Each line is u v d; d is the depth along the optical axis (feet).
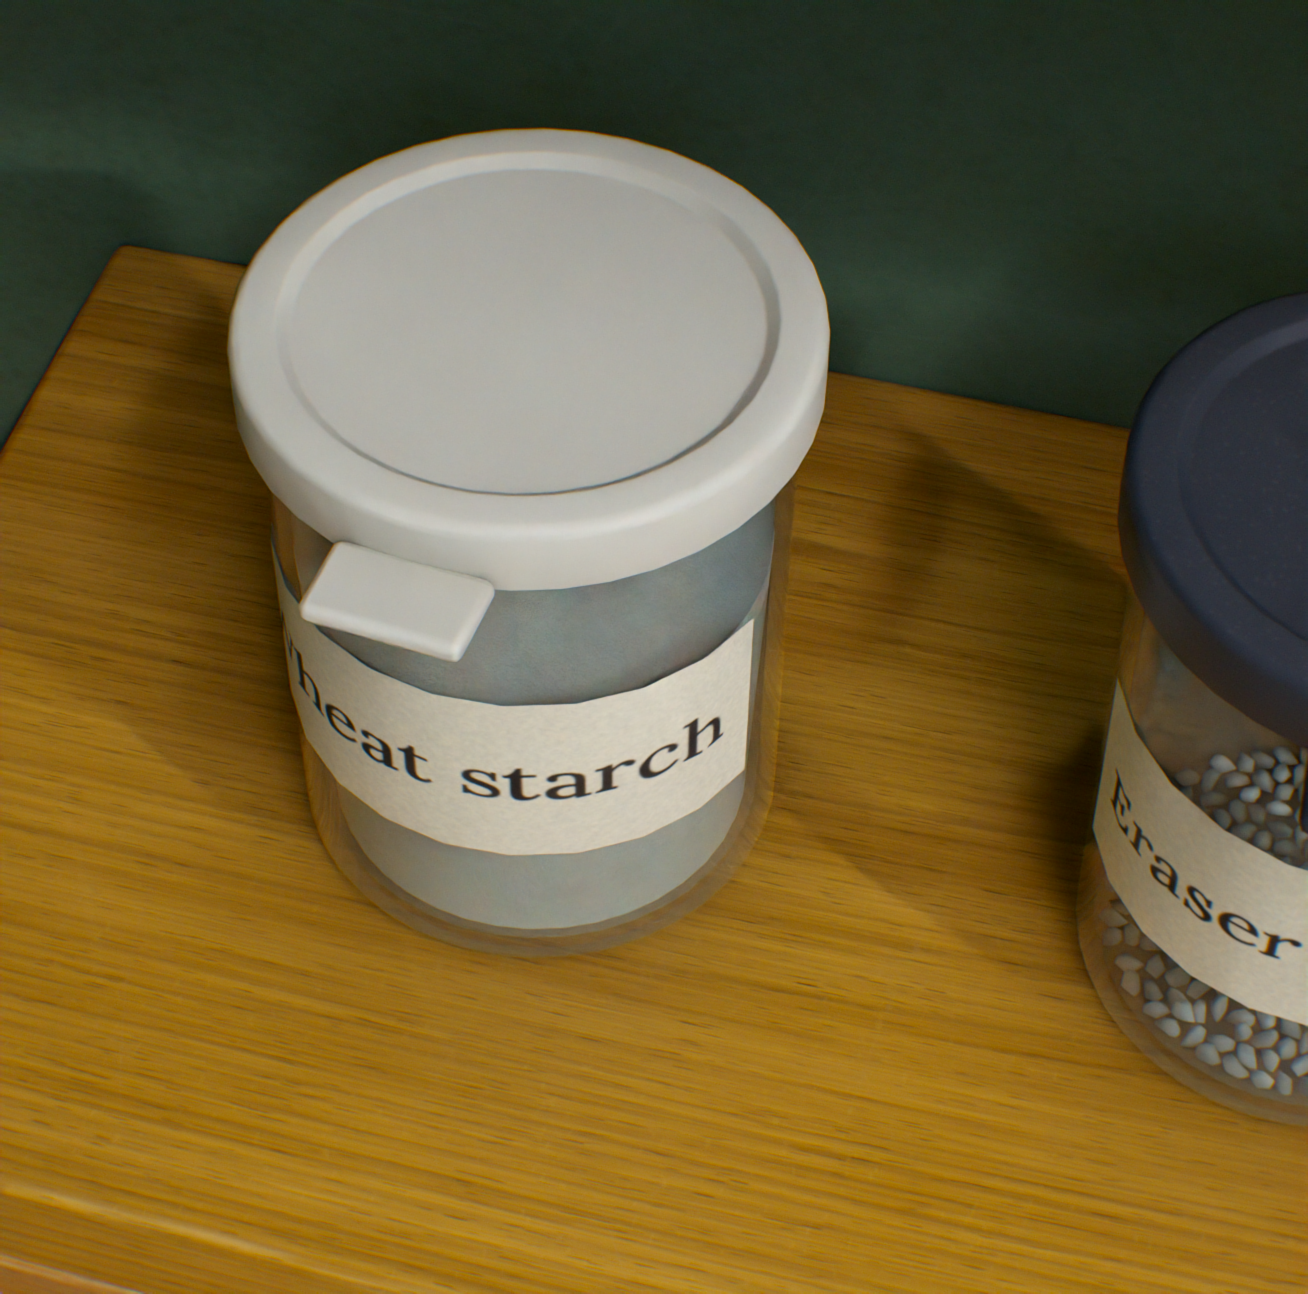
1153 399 1.412
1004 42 1.702
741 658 1.507
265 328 1.438
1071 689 1.747
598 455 1.392
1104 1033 1.593
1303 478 1.388
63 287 2.043
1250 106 1.689
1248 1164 1.540
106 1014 1.595
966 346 1.879
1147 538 1.357
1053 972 1.619
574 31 1.775
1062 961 1.623
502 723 1.465
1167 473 1.381
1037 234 1.799
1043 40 1.694
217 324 1.940
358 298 1.460
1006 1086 1.572
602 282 1.468
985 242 1.814
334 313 1.453
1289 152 1.705
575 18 1.768
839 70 1.747
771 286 1.461
